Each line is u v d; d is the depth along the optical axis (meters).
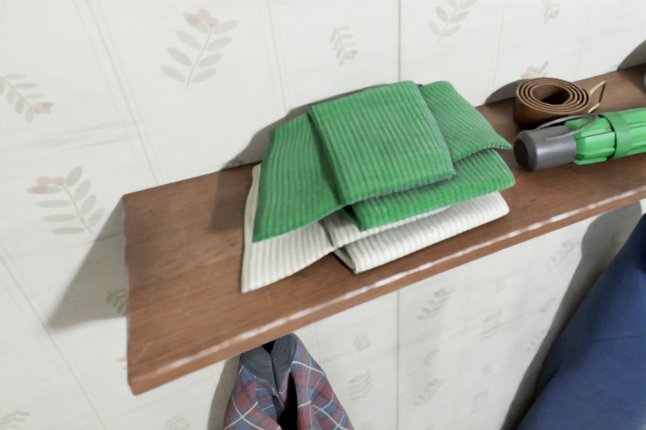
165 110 0.495
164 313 0.414
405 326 0.877
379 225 0.426
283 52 0.514
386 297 0.810
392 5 0.539
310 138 0.503
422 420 1.085
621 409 1.026
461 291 0.897
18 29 0.415
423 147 0.473
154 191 0.525
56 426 0.651
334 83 0.559
